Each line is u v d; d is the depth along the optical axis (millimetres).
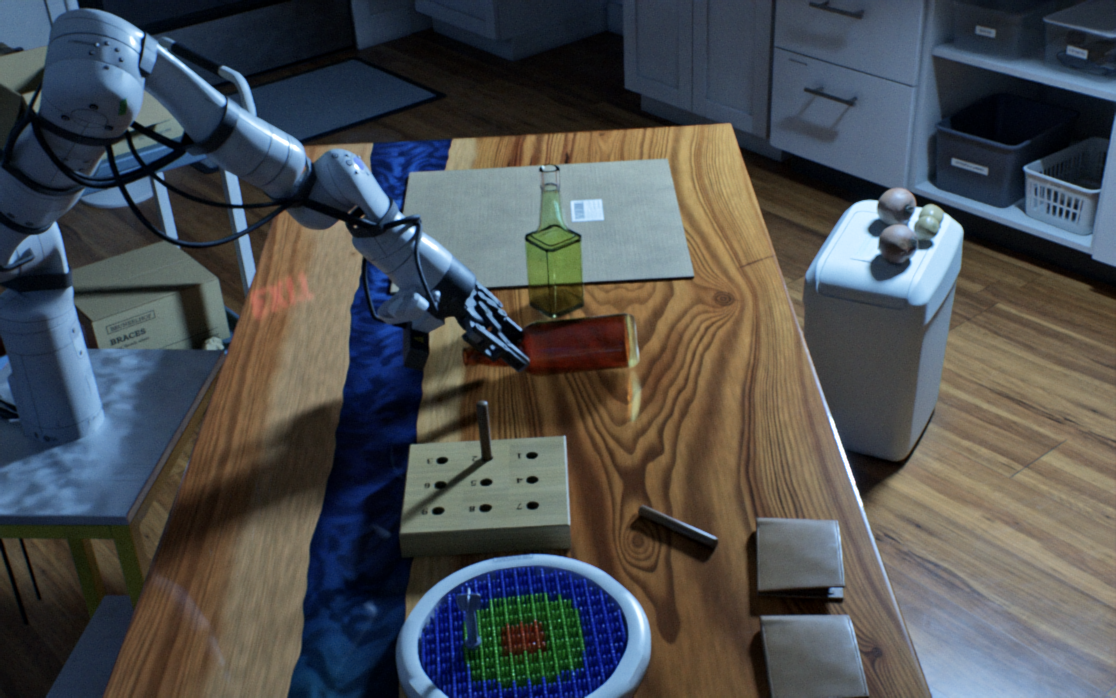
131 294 2974
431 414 1741
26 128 1495
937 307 2701
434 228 2187
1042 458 2854
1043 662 2371
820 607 1409
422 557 1503
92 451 1839
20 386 1824
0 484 1787
